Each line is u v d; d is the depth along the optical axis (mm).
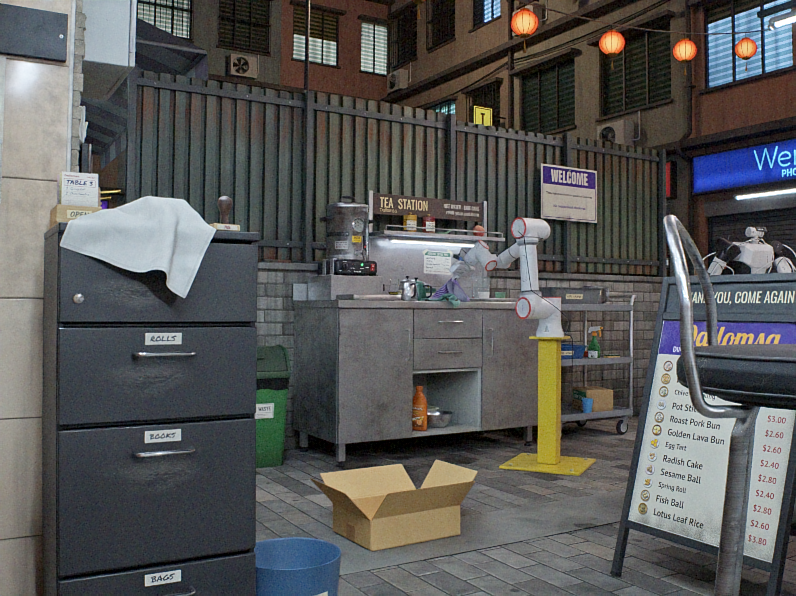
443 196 5289
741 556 1119
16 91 1612
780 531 1999
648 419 2477
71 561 1418
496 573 2462
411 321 4266
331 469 4042
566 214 5783
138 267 1453
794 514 2394
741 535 1115
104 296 1456
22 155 1618
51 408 1483
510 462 4187
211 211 4463
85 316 1438
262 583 1669
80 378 1432
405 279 4448
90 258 1443
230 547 1576
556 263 5807
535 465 4108
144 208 1567
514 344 4634
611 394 5172
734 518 928
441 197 5280
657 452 2413
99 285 1451
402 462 4236
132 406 1480
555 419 4129
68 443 1419
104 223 1458
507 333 4608
